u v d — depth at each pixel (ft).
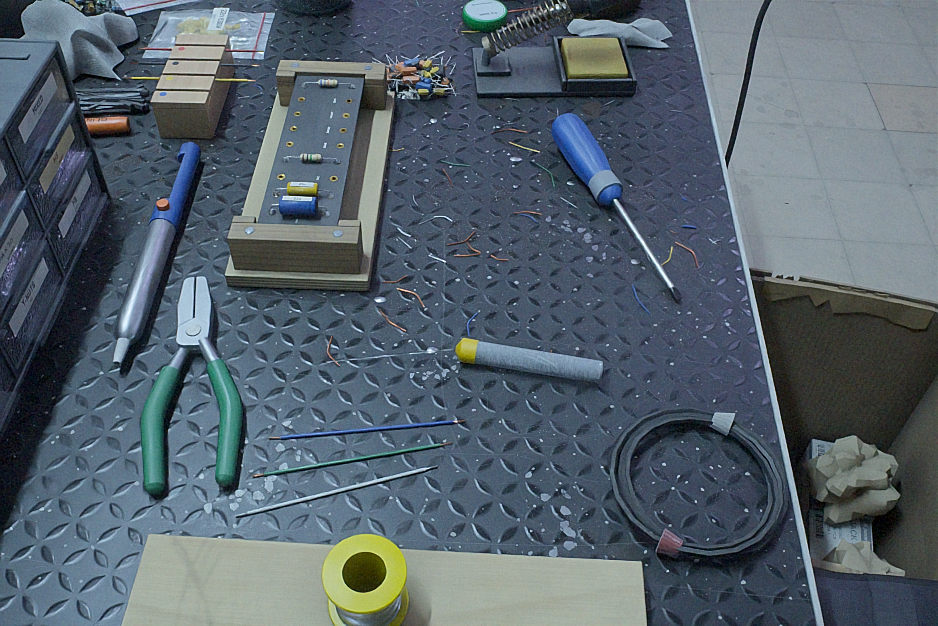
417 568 1.619
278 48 2.784
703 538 1.727
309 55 2.762
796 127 7.229
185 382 1.937
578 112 2.606
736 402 1.941
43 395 1.904
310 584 1.593
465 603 1.578
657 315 2.099
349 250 2.048
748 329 2.078
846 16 8.393
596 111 2.612
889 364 3.761
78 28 2.586
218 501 1.751
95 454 1.812
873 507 3.750
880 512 3.773
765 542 1.724
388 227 2.269
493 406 1.918
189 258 2.180
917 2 8.617
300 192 2.123
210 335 1.991
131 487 1.766
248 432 1.858
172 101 2.396
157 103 2.397
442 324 2.064
